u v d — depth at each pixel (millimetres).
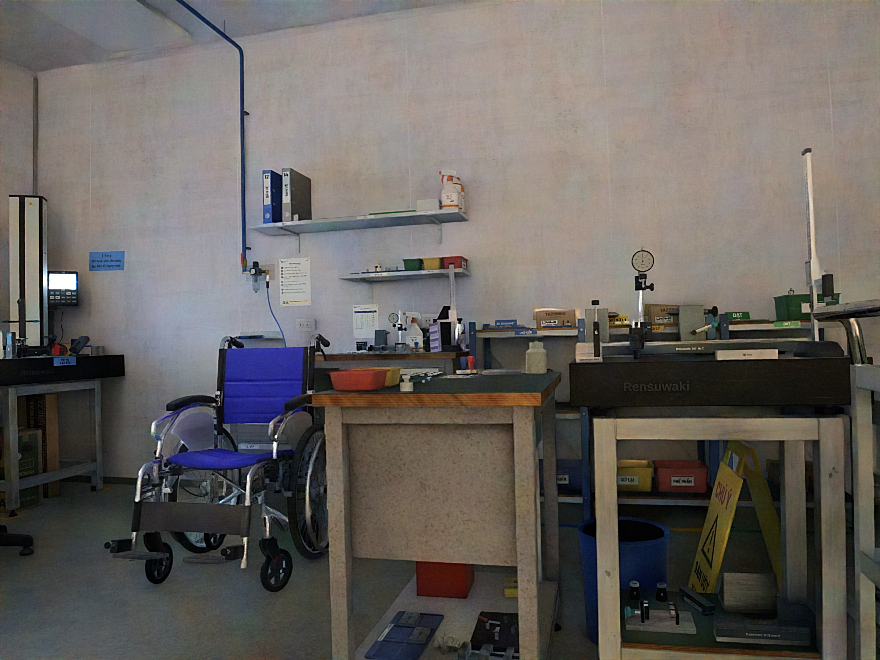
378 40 3898
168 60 4254
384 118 3882
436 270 3534
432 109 3811
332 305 3946
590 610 1883
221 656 1858
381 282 3873
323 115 3978
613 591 1468
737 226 3401
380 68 3893
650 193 3510
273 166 4055
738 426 1410
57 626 2066
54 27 3852
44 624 2082
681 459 3453
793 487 1633
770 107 3367
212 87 4169
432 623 1687
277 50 4061
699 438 1429
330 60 3972
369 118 3905
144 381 4262
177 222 4217
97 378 4354
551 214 3637
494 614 1711
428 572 1876
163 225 4243
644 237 3515
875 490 3223
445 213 3503
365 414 1411
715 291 3423
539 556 1966
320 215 3973
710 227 3433
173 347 4211
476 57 3752
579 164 3603
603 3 3581
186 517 2274
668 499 3037
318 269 3971
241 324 4093
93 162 4387
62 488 4180
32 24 3800
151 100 4281
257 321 4067
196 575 2535
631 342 1576
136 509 2295
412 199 3833
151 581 2395
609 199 3561
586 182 3593
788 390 1354
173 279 4218
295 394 2807
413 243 3828
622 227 3543
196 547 2713
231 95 4135
